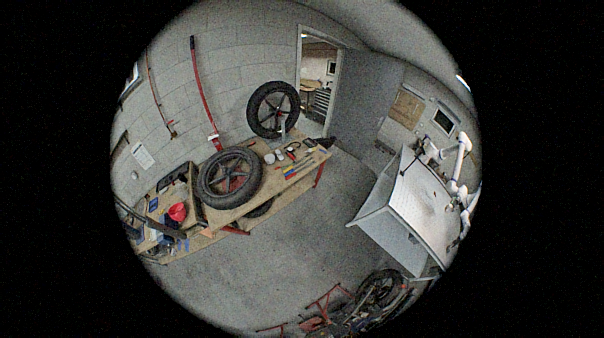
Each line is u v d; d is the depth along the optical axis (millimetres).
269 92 763
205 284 456
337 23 683
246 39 499
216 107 751
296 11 432
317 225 1281
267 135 1029
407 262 513
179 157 700
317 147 1144
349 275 765
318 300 541
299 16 495
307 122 3122
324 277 791
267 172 901
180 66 308
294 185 1505
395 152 2260
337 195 1590
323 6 360
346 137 2102
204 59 417
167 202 475
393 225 974
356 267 828
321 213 1398
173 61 231
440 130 940
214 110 753
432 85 703
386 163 2096
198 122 702
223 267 755
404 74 1166
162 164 561
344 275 777
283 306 485
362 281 656
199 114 672
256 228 1214
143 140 307
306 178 1592
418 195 592
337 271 831
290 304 514
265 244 1081
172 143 587
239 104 886
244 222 1104
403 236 819
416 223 427
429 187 626
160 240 176
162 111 387
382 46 923
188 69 377
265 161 984
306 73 2957
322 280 763
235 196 590
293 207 1454
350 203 1490
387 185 1435
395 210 546
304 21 564
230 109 855
